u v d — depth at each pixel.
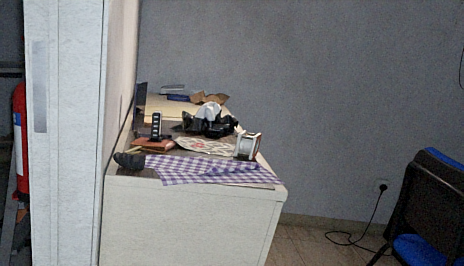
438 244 1.098
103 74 0.790
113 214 1.067
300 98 2.044
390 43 1.793
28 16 0.762
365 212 2.251
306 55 1.932
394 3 1.701
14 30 3.309
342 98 1.986
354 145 2.085
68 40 0.767
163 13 2.009
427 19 1.689
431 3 1.650
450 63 1.750
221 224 1.004
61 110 0.844
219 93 1.981
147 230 1.066
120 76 1.235
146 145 1.197
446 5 1.633
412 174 1.238
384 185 2.096
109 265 1.153
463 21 1.641
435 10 1.659
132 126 1.411
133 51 1.714
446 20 1.664
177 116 1.624
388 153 2.054
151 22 2.046
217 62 2.064
